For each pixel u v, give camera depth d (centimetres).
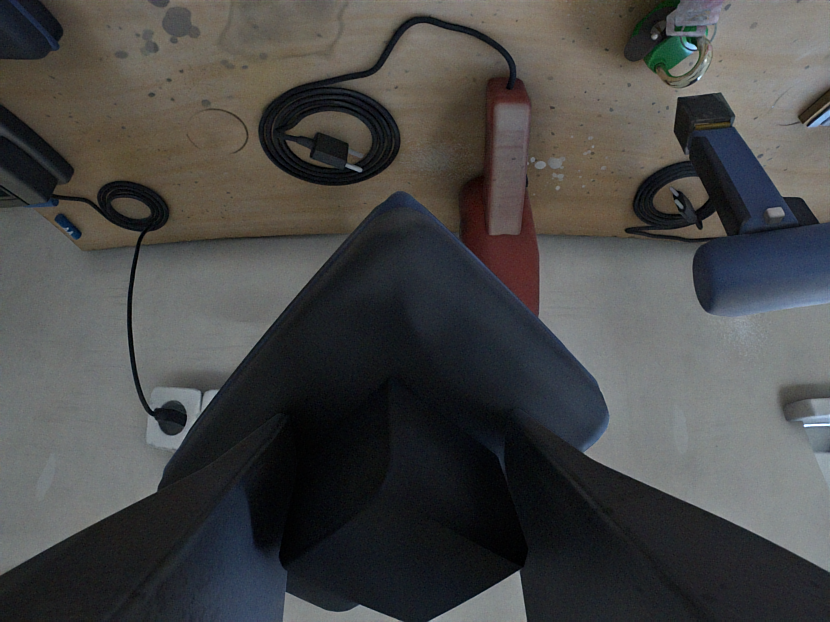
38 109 31.6
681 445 45.2
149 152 38.8
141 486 43.1
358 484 6.2
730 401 47.1
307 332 7.9
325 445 8.3
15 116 31.8
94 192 43.3
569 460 6.1
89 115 32.7
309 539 6.1
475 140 40.5
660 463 44.5
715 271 22.4
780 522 40.7
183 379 48.7
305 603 38.8
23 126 32.4
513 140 33.8
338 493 6.4
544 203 49.5
